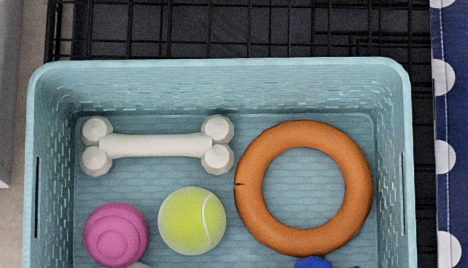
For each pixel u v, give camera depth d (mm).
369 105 1169
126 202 1184
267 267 1168
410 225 1025
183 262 1171
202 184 1186
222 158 1157
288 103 1164
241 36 1310
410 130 1042
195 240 1117
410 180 1033
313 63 1055
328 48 1222
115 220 1118
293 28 1310
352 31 1267
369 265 1166
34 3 1339
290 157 1189
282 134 1164
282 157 1189
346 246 1170
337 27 1309
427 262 1249
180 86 1113
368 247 1169
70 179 1174
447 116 1171
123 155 1172
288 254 1153
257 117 1198
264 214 1152
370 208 1160
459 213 1147
